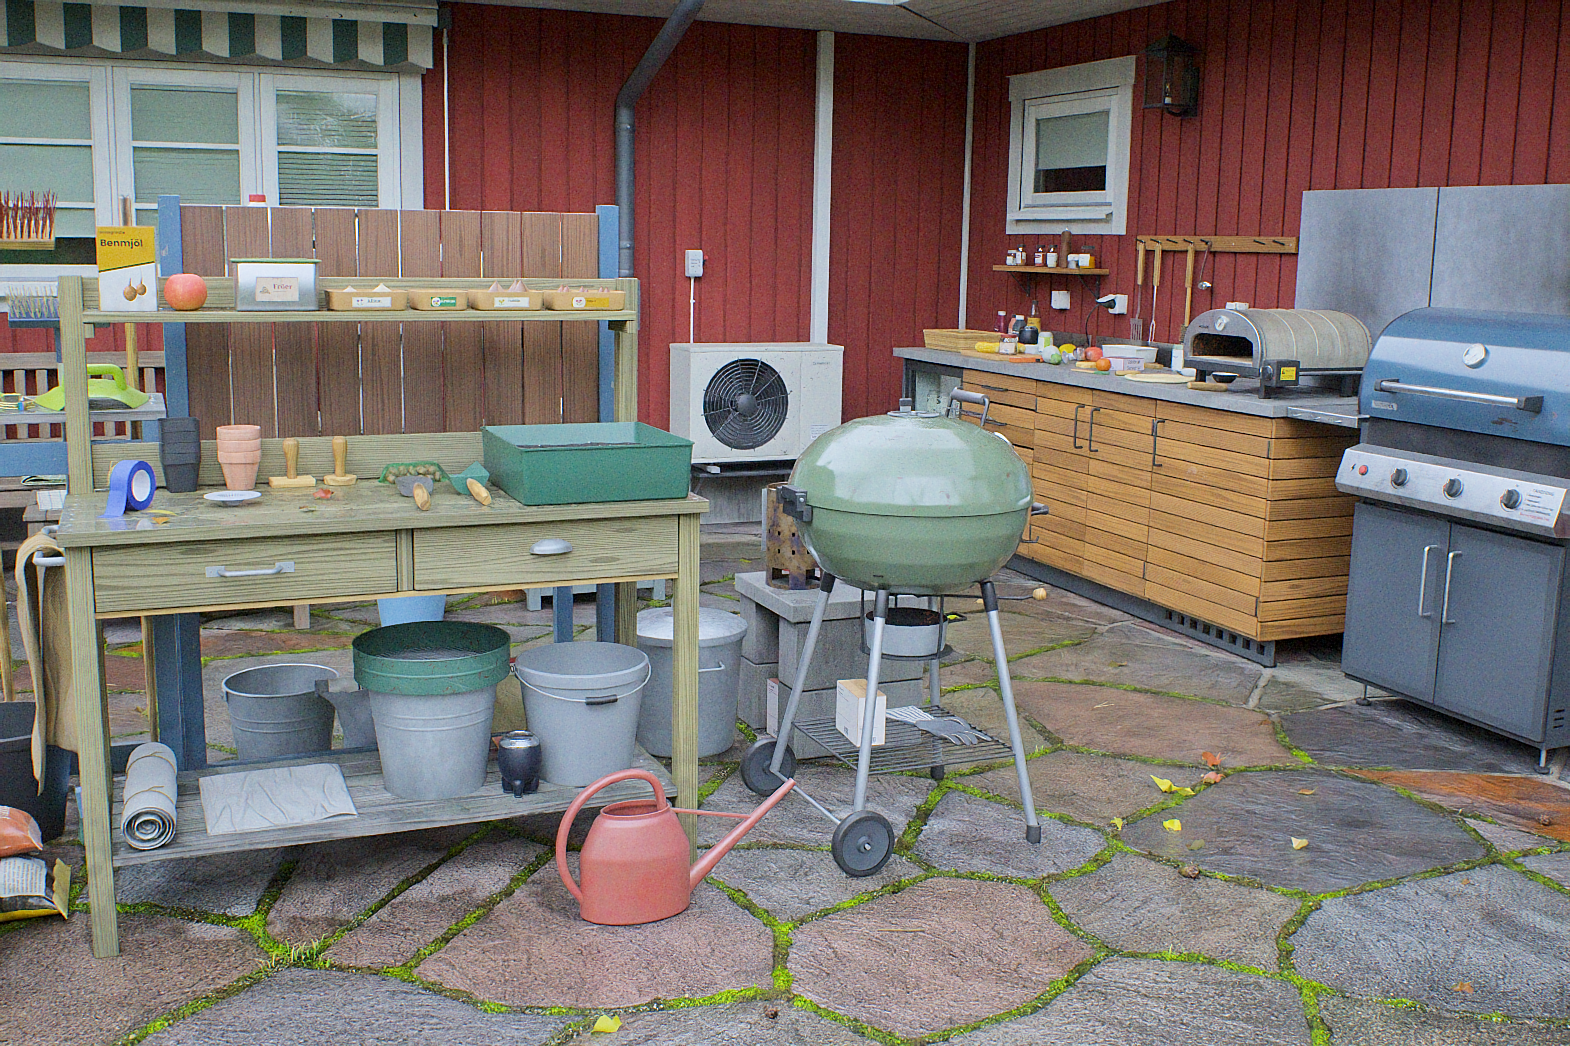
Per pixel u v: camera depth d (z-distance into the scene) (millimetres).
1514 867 3463
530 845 3500
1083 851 3531
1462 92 4933
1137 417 5601
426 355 3568
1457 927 3151
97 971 2841
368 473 3395
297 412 3472
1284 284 5764
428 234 3522
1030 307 7402
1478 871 3446
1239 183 5968
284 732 3760
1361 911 3226
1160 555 5518
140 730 4243
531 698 3297
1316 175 5572
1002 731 4413
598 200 7115
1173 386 5500
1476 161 4898
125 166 6294
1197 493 5307
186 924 3049
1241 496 5094
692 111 7221
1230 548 5160
